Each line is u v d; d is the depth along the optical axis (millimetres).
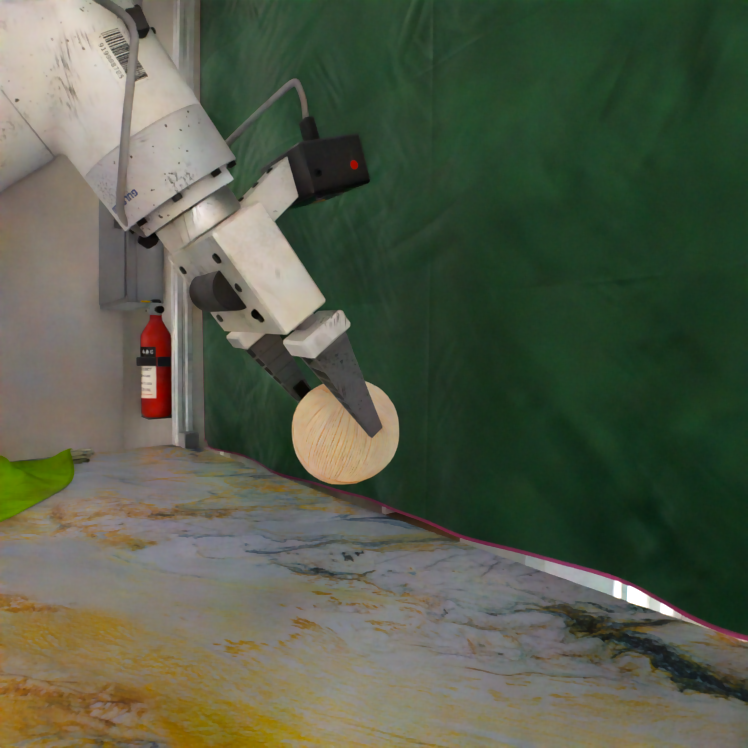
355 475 355
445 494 498
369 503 1708
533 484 434
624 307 376
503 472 452
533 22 419
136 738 223
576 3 392
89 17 236
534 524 434
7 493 602
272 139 721
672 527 343
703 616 320
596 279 391
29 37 228
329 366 301
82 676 266
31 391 1588
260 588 374
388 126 560
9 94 232
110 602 348
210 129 282
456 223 483
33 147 254
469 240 470
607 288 385
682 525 335
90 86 243
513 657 289
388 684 265
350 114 606
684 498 334
